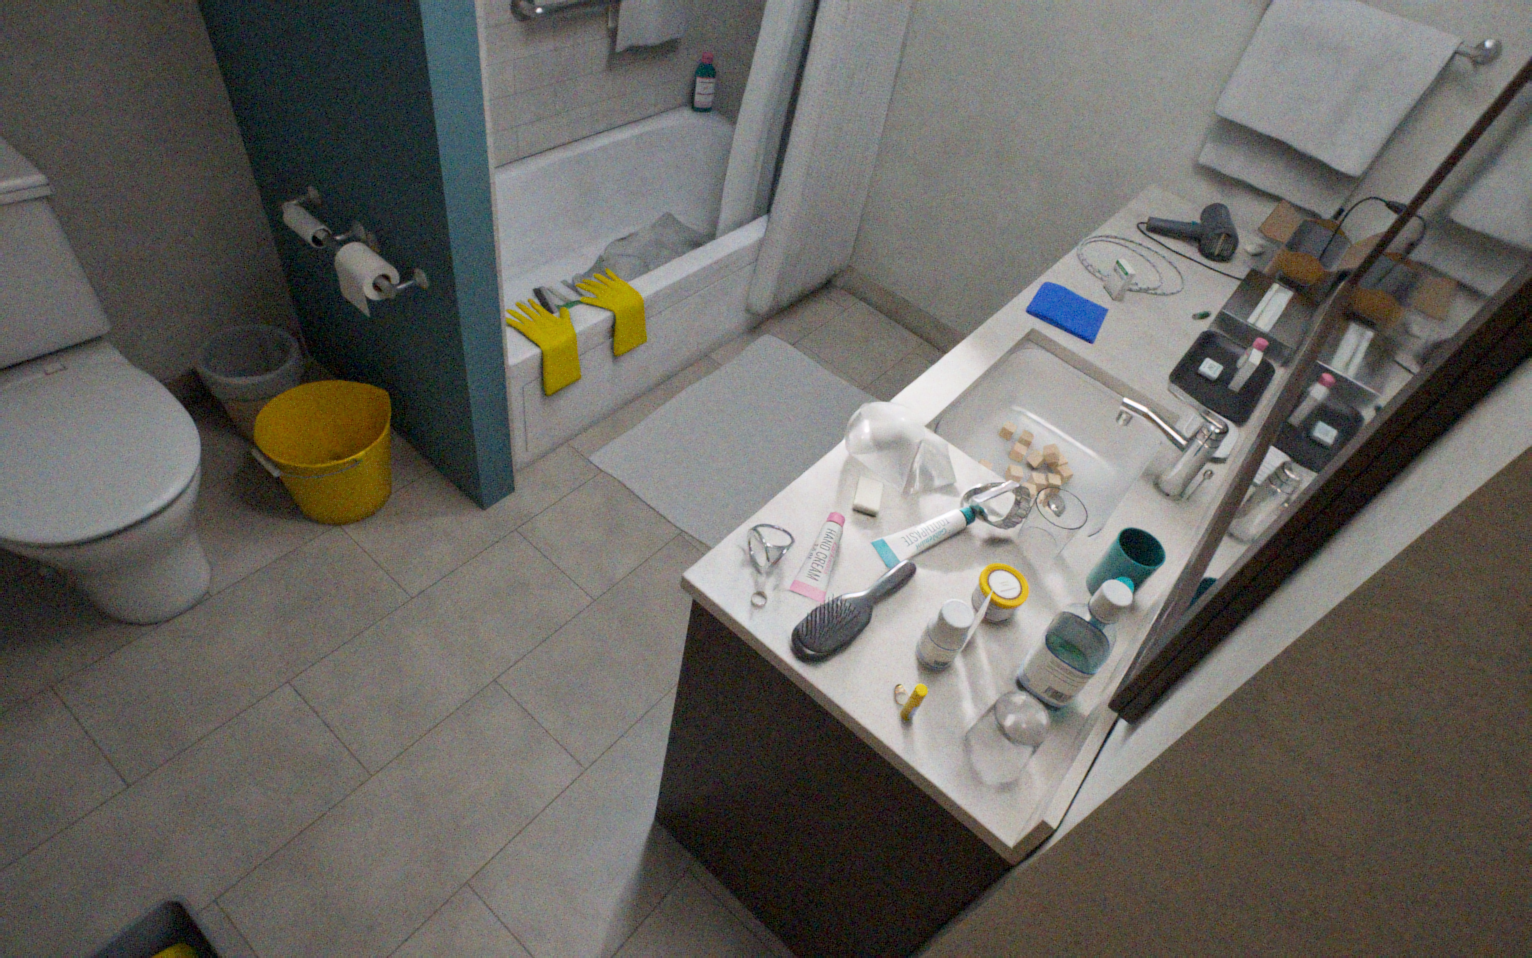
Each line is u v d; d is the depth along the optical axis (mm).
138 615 1767
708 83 2989
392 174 1592
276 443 1990
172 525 1566
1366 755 581
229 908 1494
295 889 1530
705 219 3155
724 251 2482
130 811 1567
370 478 1991
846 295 3132
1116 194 2357
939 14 2413
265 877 1534
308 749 1694
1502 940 589
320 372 2381
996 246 2675
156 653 1767
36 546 1437
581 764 1779
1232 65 2030
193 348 2141
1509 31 1718
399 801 1661
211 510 2018
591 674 1921
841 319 3024
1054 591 1220
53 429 1537
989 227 2657
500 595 2013
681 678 1297
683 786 1530
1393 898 628
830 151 2443
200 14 1752
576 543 2155
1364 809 604
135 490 1486
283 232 2076
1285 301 1842
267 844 1569
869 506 1242
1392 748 566
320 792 1645
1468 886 583
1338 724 582
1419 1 1775
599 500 2263
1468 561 477
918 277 2925
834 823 1216
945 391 1483
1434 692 528
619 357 2337
